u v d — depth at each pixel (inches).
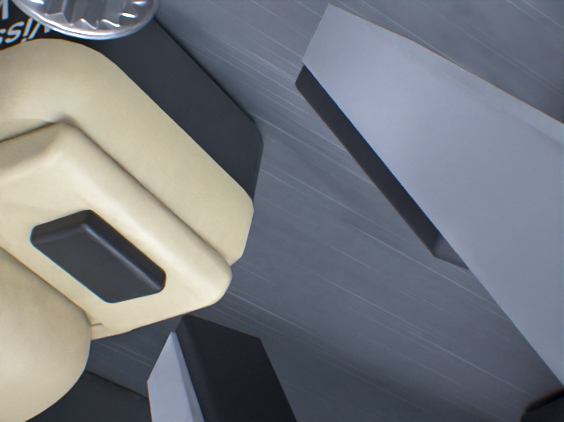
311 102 3.64
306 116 12.57
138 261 11.03
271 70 12.08
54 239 10.78
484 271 2.34
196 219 11.56
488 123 2.54
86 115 10.60
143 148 11.01
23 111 10.55
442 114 2.75
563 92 11.77
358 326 15.72
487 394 16.67
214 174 11.74
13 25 11.05
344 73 3.42
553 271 2.12
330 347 16.24
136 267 11.02
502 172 2.41
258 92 12.37
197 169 11.54
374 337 15.88
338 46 3.55
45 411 17.04
